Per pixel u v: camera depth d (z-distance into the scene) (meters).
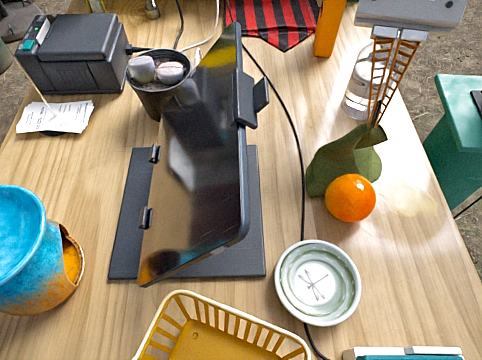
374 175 0.460
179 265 0.264
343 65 0.597
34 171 0.479
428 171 0.465
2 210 0.324
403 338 0.348
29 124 0.515
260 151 0.491
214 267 0.386
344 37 0.644
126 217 0.425
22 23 2.192
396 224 0.421
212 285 0.383
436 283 0.379
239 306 0.370
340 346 0.345
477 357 0.337
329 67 0.595
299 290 0.367
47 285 0.326
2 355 0.347
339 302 0.357
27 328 0.361
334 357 0.339
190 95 0.378
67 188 0.462
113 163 0.484
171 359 0.334
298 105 0.543
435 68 1.936
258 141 0.502
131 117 0.535
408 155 0.482
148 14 0.682
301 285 0.370
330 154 0.434
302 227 0.418
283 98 0.553
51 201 0.450
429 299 0.369
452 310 0.362
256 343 0.331
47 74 0.526
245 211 0.219
